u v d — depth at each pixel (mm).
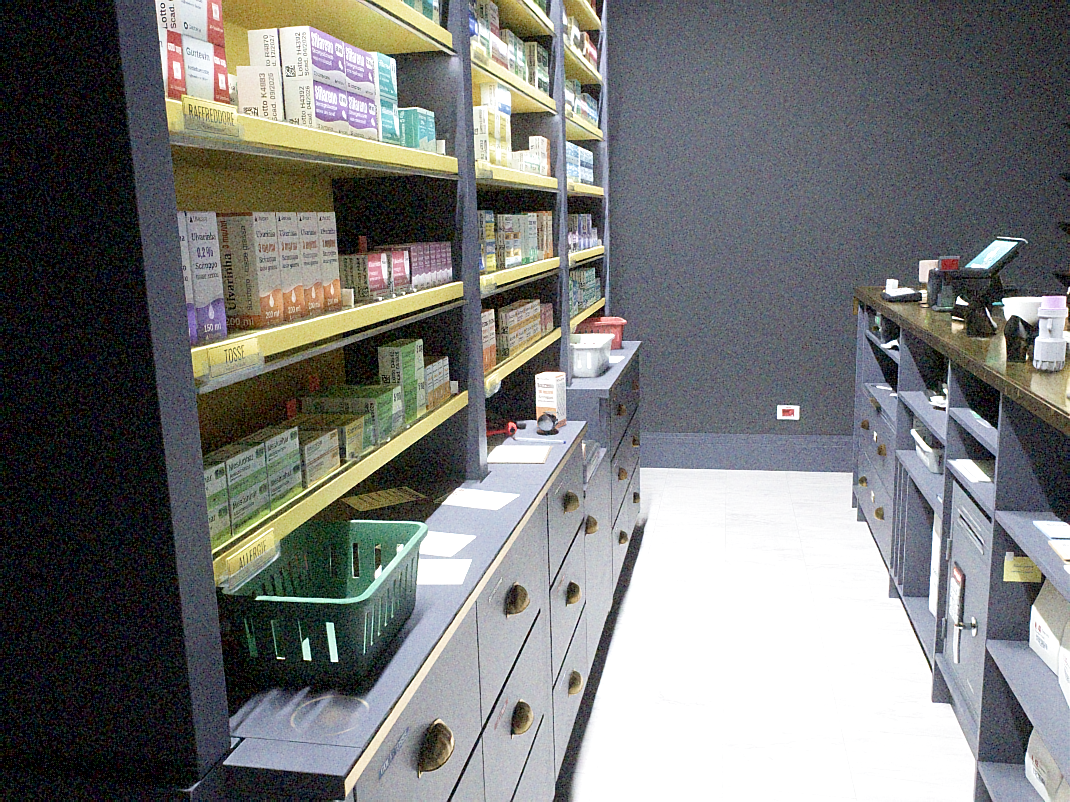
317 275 1301
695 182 5135
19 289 883
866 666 3019
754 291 5184
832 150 4959
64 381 893
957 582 2525
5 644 970
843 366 5165
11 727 990
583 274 3746
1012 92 4731
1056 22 4631
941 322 2983
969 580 2440
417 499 1894
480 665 1533
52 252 868
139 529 908
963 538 2506
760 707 2789
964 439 2619
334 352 1985
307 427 1384
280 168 1567
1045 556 1864
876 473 3873
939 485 2978
